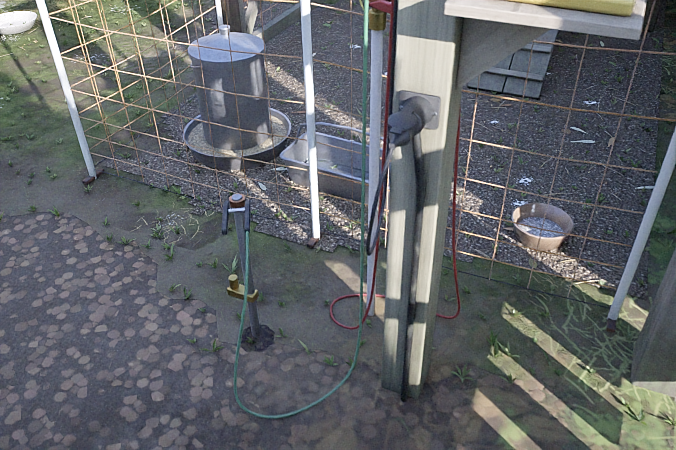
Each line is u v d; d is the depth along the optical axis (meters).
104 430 1.036
